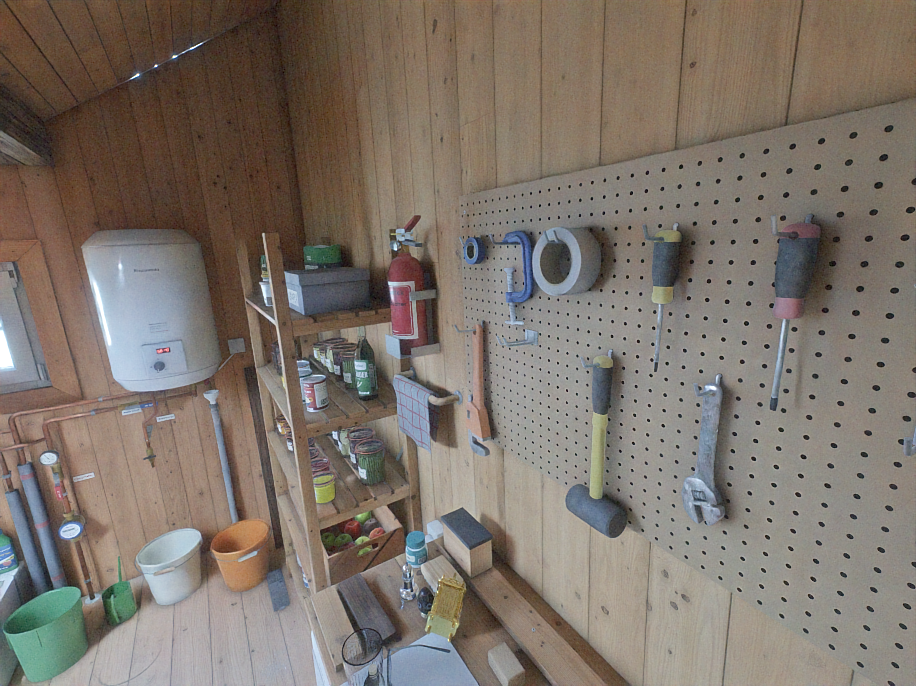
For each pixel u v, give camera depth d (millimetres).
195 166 2237
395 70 1281
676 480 669
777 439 539
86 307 2107
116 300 1819
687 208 587
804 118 487
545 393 898
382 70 1354
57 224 2005
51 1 1286
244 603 2199
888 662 485
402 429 1462
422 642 961
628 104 663
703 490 606
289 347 1303
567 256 785
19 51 1404
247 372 2509
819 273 477
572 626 986
